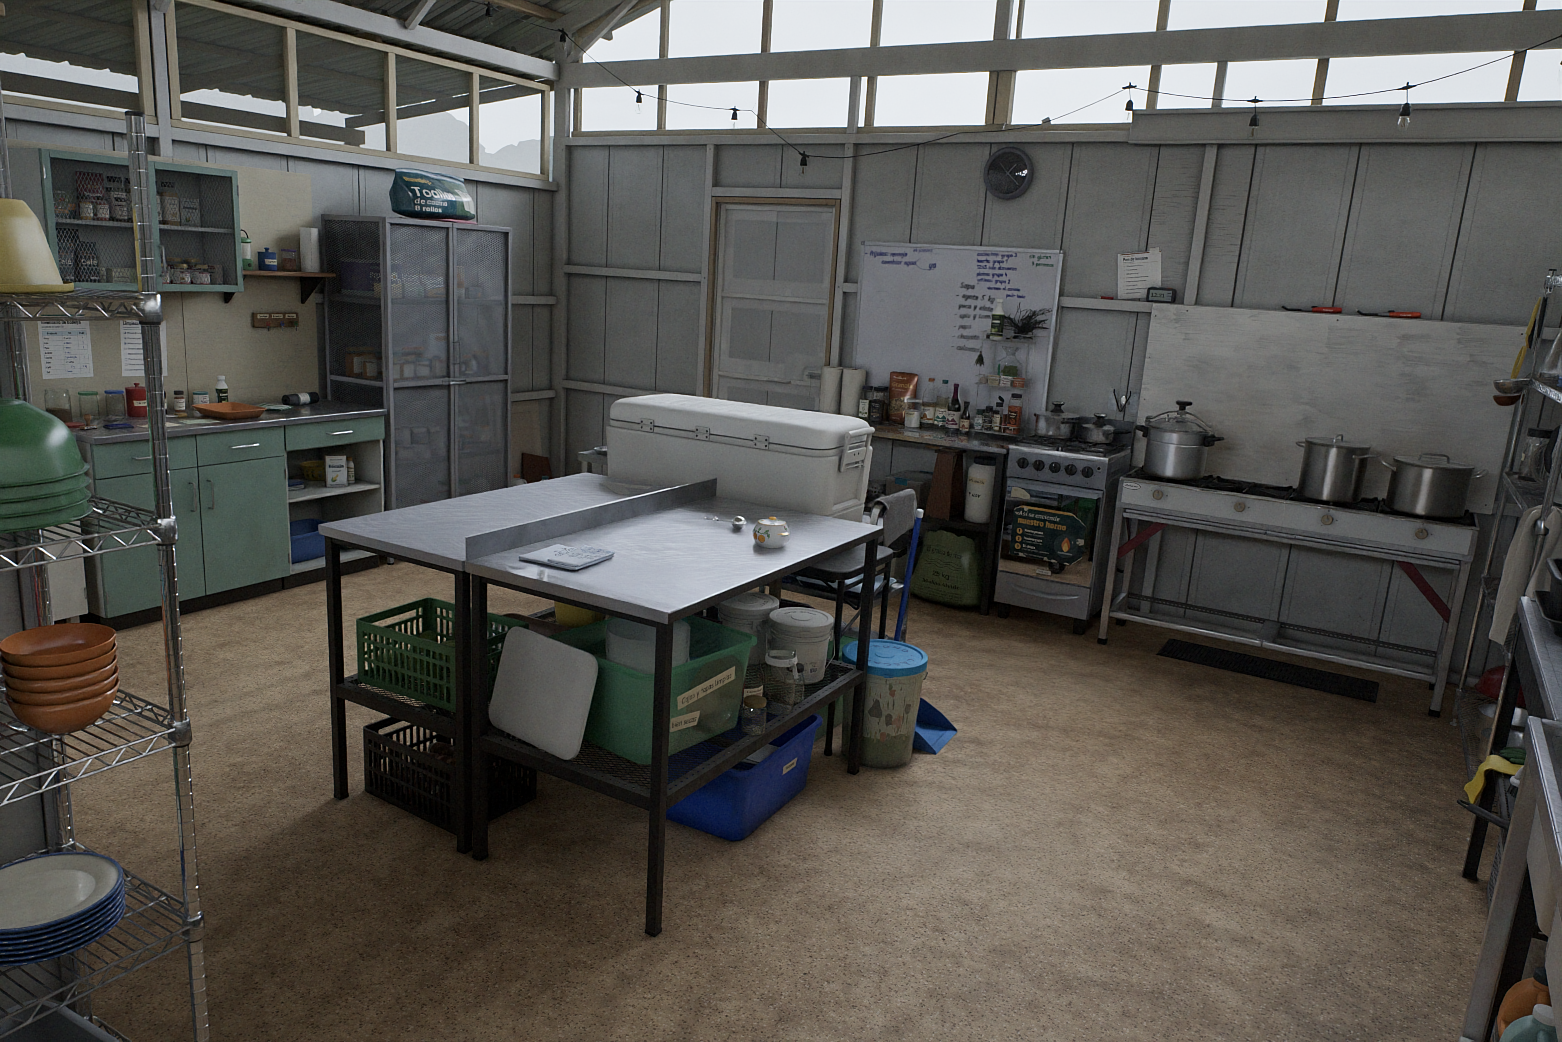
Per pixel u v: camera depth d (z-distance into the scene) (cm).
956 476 590.3
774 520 330.7
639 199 710.4
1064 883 321.9
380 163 612.3
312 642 480.2
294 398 563.5
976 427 595.4
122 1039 216.6
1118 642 544.6
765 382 687.3
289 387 585.1
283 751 376.2
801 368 672.4
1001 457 556.3
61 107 469.6
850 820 351.6
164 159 508.7
